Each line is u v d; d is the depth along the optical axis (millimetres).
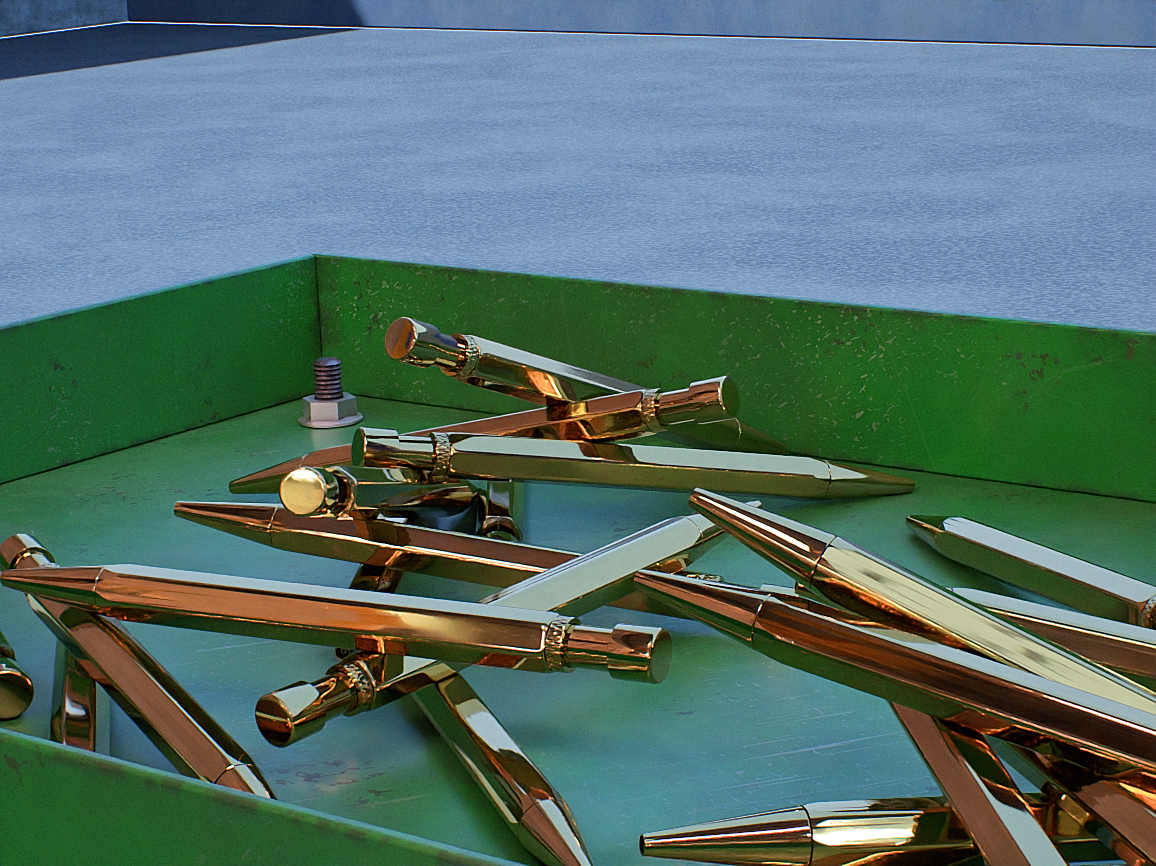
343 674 479
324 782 475
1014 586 557
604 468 614
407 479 581
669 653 465
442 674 495
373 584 558
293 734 467
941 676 403
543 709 508
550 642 466
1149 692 409
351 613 483
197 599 497
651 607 549
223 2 10917
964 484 654
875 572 421
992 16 8826
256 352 761
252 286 757
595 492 661
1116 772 390
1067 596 529
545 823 429
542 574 521
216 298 747
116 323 719
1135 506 628
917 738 410
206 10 10984
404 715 508
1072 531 610
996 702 398
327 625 484
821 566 423
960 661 403
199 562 615
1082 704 393
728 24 9458
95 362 714
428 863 337
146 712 480
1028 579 545
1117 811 387
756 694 511
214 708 516
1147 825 381
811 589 426
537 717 503
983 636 414
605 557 528
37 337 698
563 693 516
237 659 545
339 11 10547
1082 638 432
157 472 700
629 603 550
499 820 454
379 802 464
